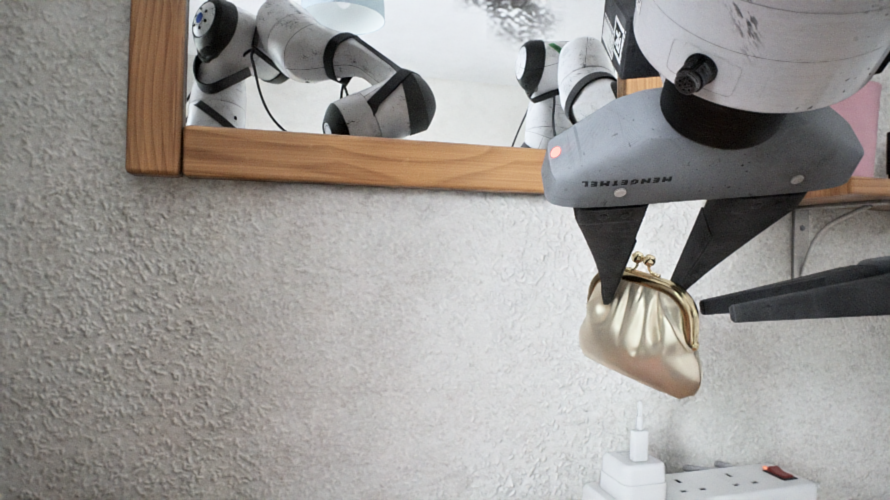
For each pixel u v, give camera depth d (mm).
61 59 479
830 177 263
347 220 542
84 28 483
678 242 636
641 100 253
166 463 501
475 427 575
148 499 497
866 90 575
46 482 477
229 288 515
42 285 476
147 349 497
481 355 577
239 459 517
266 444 523
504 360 583
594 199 273
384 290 551
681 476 574
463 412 572
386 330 552
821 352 690
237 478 517
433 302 564
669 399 634
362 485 546
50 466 477
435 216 564
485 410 578
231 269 515
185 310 505
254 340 520
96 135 486
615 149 248
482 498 577
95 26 485
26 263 473
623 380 619
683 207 637
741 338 659
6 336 469
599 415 611
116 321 491
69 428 481
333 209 538
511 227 584
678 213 636
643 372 380
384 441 552
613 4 283
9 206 469
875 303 324
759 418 666
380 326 550
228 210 514
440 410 566
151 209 498
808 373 685
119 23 490
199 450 508
